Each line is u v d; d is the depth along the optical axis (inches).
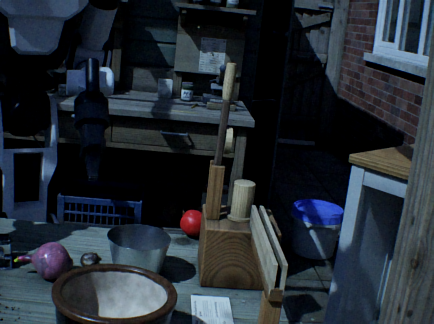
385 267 81.56
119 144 97.37
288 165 210.09
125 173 122.41
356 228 72.44
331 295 75.41
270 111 134.21
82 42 64.85
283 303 43.39
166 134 95.95
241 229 44.09
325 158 227.56
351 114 220.95
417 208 29.70
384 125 184.62
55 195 122.80
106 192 123.22
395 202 78.86
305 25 236.43
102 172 122.09
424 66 158.19
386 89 185.09
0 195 112.68
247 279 44.77
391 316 31.52
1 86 62.41
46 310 38.47
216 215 45.42
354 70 221.08
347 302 76.52
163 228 111.87
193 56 112.97
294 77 241.55
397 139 172.61
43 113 59.18
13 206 58.81
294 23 236.01
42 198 60.84
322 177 198.88
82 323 30.47
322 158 227.01
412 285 29.78
